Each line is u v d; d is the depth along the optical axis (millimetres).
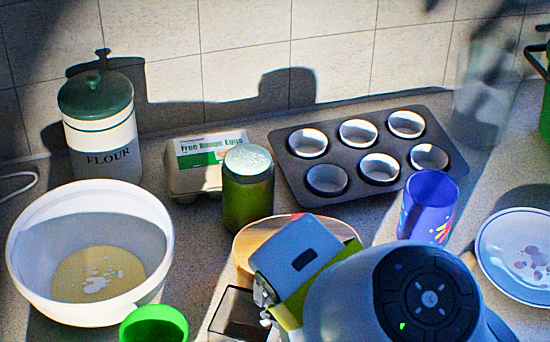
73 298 1121
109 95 1168
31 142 1334
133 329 1008
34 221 1128
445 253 479
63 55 1222
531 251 1150
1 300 1157
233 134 1262
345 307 497
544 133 1318
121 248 1177
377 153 1281
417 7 1281
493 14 1318
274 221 1135
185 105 1345
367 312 473
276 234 625
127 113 1185
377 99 1413
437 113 1384
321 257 613
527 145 1319
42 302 1008
